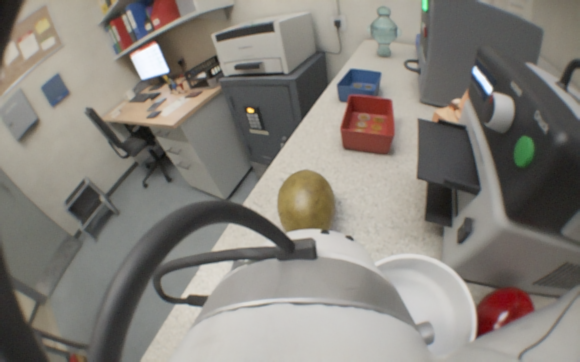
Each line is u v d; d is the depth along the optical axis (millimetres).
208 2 841
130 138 1652
